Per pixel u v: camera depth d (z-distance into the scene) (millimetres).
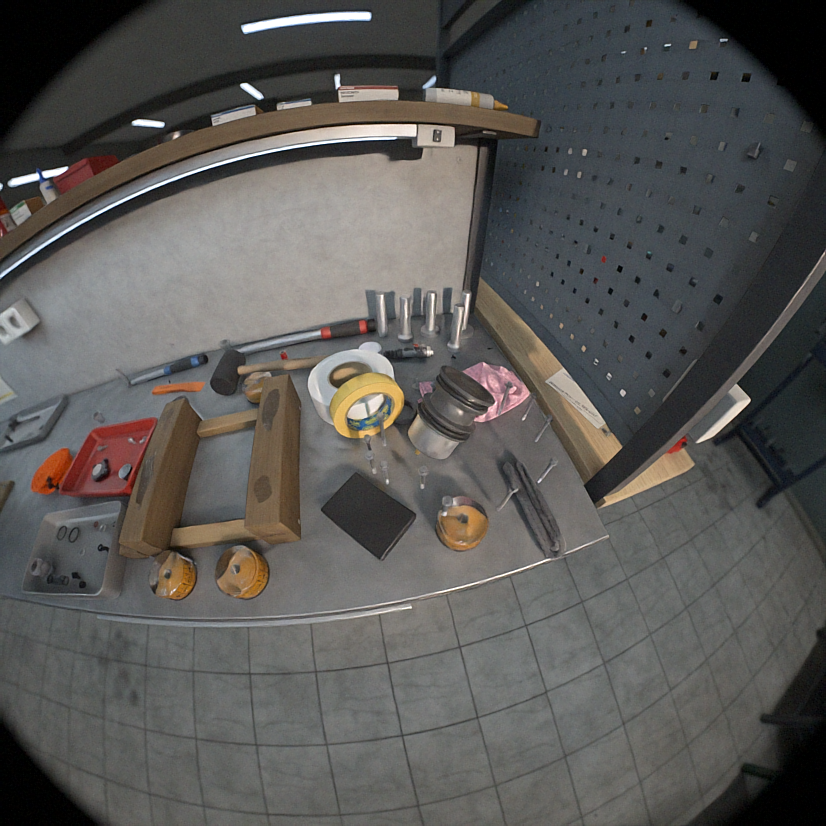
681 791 366
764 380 1321
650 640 836
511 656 880
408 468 415
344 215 466
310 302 603
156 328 520
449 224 521
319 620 316
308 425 466
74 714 450
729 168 118
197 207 364
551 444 444
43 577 224
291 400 432
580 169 301
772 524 1070
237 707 701
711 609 857
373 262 562
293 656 866
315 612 285
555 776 549
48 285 315
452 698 788
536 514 361
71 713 446
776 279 107
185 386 528
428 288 641
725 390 190
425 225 515
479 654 893
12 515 285
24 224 153
